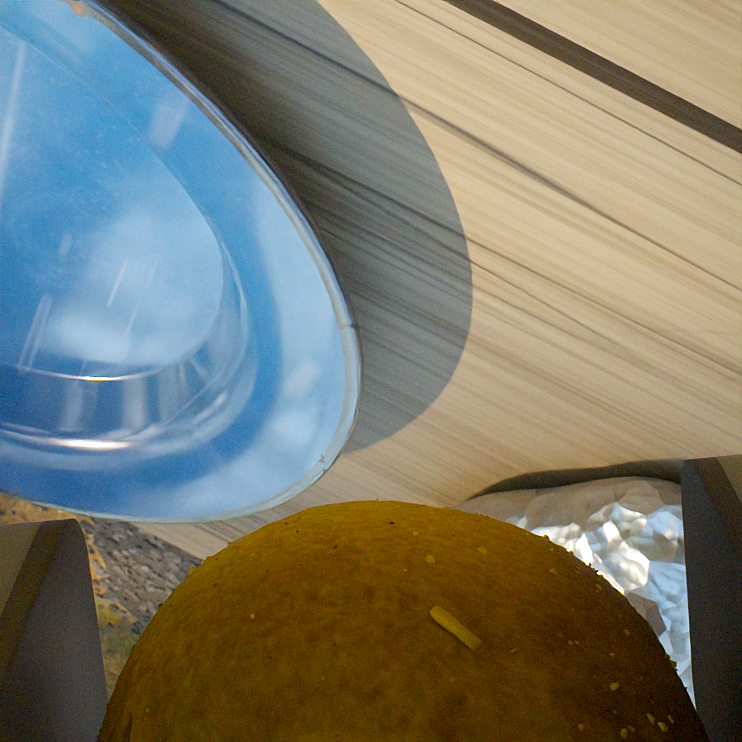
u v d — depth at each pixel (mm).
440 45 260
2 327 380
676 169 261
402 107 275
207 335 348
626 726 71
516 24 255
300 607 73
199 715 71
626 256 282
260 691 70
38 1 257
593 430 326
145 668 75
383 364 337
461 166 280
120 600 2574
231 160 268
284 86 282
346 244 310
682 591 311
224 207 282
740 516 79
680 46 241
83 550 89
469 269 302
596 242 282
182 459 362
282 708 69
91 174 319
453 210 290
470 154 277
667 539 310
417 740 67
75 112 305
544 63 255
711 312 285
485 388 329
